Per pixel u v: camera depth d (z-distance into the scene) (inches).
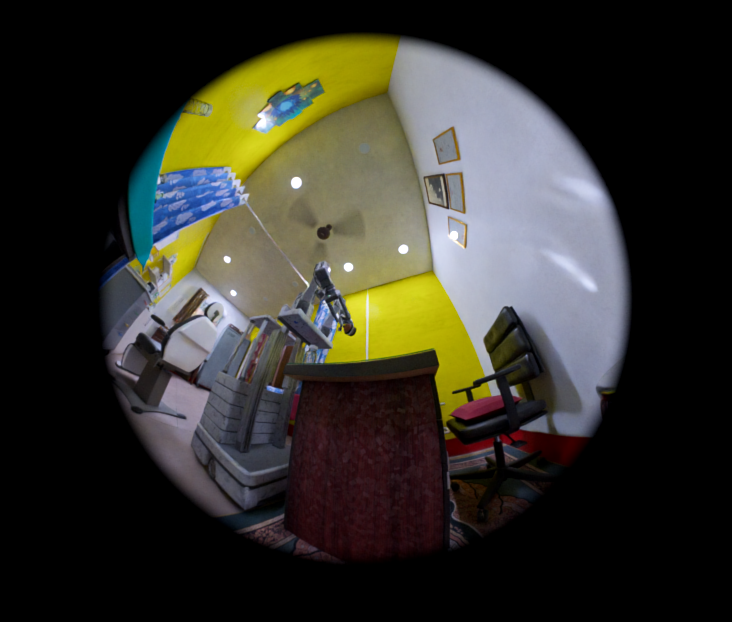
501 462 7.74
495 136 8.16
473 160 16.95
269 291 115.00
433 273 92.94
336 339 86.86
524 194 10.45
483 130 9.18
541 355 13.52
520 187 10.47
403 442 10.15
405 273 98.99
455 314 64.80
